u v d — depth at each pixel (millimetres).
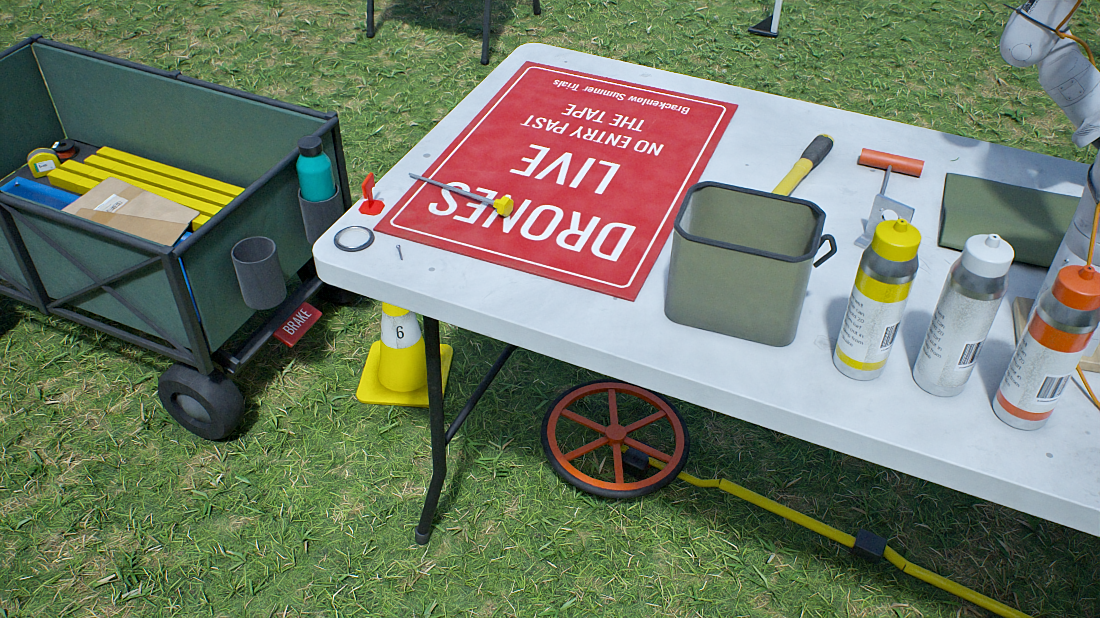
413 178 1579
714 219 1344
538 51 1908
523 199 1529
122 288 1923
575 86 1796
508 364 2302
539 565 1893
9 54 2322
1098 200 1124
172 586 1840
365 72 3350
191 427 2107
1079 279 1058
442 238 1454
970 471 1144
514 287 1379
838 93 3244
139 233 2191
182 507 1989
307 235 2102
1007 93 3274
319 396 2221
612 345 1292
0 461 2075
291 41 3516
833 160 1627
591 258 1421
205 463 2075
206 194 2307
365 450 2104
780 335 1274
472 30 3567
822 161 1625
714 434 2145
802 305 1255
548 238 1455
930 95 3234
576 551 1918
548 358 2318
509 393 2233
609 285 1376
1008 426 1191
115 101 2363
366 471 2062
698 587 1860
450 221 1485
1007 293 1377
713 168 1607
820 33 3594
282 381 2234
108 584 1855
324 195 2021
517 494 2019
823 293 1374
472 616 1811
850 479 2055
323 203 2023
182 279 1802
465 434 2140
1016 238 1428
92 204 2277
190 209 2252
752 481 2050
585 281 1382
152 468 2064
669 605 1822
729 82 3294
